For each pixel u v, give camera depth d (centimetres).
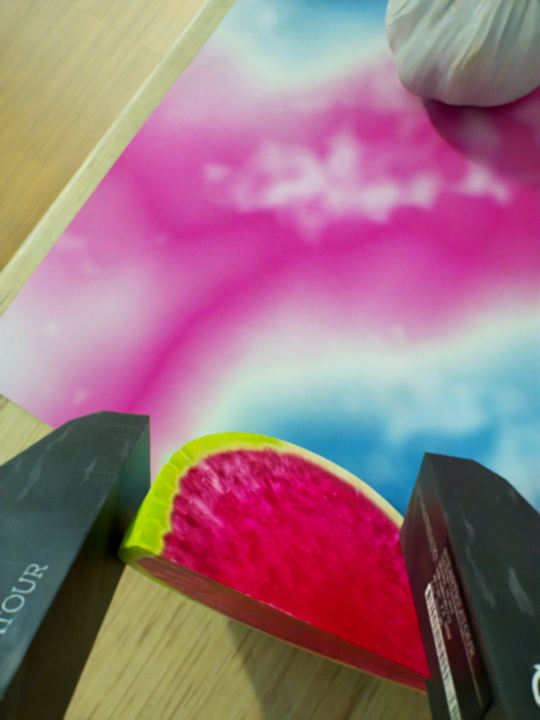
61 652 6.9
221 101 14.6
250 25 14.9
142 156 14.4
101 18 114.9
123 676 12.4
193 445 9.7
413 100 14.3
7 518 7.5
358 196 13.9
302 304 13.5
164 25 113.8
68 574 6.8
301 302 13.5
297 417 13.0
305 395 13.1
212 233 14.0
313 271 13.6
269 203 14.0
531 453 12.6
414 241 13.6
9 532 7.3
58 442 9.1
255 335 13.4
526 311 13.2
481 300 13.3
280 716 12.0
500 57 11.2
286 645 12.3
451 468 9.6
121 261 14.0
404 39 12.1
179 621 12.5
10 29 115.6
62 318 13.8
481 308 13.3
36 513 7.6
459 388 13.0
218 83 14.7
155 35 113.5
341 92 14.5
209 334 13.5
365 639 8.1
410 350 13.2
